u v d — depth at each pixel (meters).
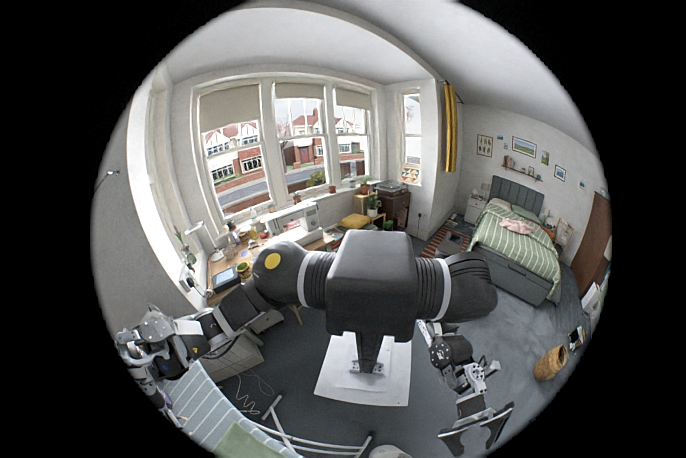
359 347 0.339
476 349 0.846
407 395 0.447
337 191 1.884
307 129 1.463
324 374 0.582
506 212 1.679
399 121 1.866
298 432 0.421
